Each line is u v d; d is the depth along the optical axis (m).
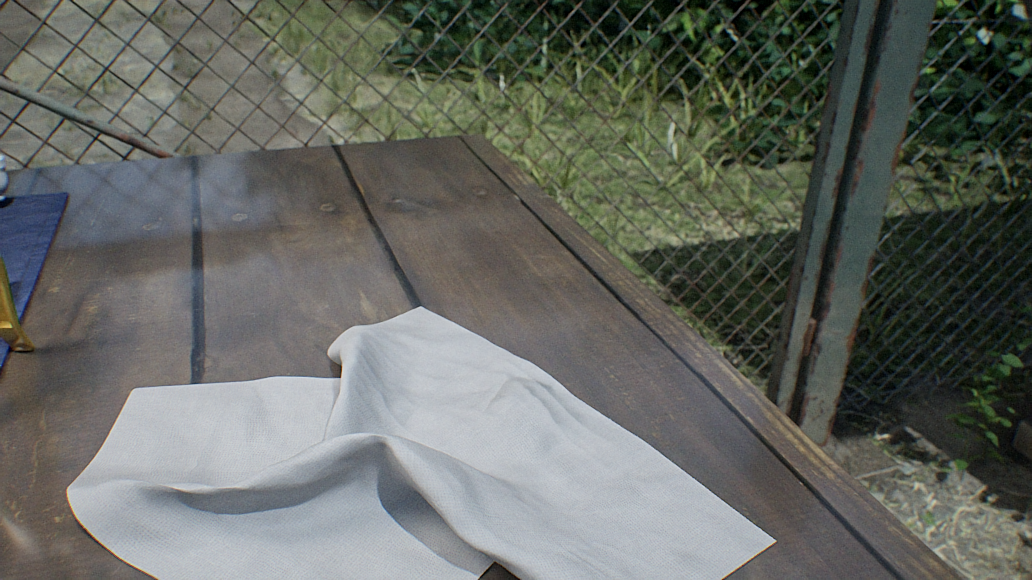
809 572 0.390
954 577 0.389
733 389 0.528
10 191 0.813
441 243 0.724
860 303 1.672
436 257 0.698
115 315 0.596
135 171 0.874
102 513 0.391
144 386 0.516
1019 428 1.826
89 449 0.459
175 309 0.606
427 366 0.539
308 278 0.656
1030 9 1.612
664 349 0.571
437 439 0.469
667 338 0.585
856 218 1.563
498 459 0.457
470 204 0.811
